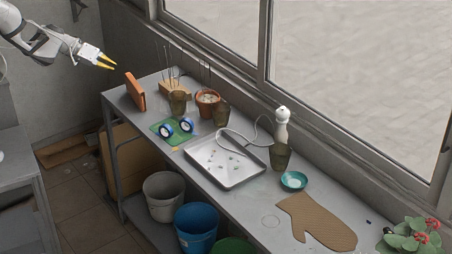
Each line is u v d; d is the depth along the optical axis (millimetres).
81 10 3169
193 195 3031
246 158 2161
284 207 1936
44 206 2468
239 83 2425
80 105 3626
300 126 2180
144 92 2373
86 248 2909
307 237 1828
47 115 3506
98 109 3733
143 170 3210
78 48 2450
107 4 3236
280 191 2009
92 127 3762
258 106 2329
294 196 1979
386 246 1555
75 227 3032
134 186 3212
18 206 3167
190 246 2619
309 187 2025
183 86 2516
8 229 2684
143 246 2919
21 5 3053
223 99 2502
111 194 3166
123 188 3169
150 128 2323
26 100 3361
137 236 2976
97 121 3764
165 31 2813
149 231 2818
